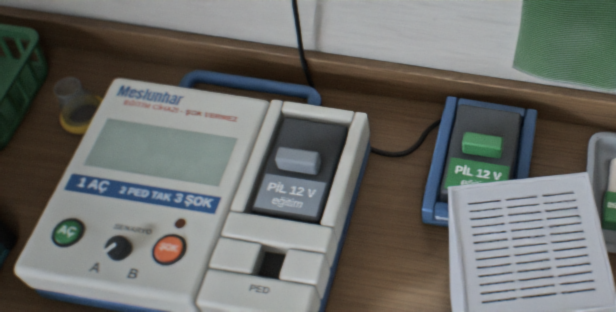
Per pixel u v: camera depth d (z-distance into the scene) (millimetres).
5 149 862
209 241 730
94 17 906
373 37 854
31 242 725
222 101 818
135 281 707
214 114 809
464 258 573
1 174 844
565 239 584
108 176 766
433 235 817
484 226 607
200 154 782
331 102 909
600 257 577
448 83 875
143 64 932
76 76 920
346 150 789
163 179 765
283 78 919
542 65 724
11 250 796
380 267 796
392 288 783
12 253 794
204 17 873
